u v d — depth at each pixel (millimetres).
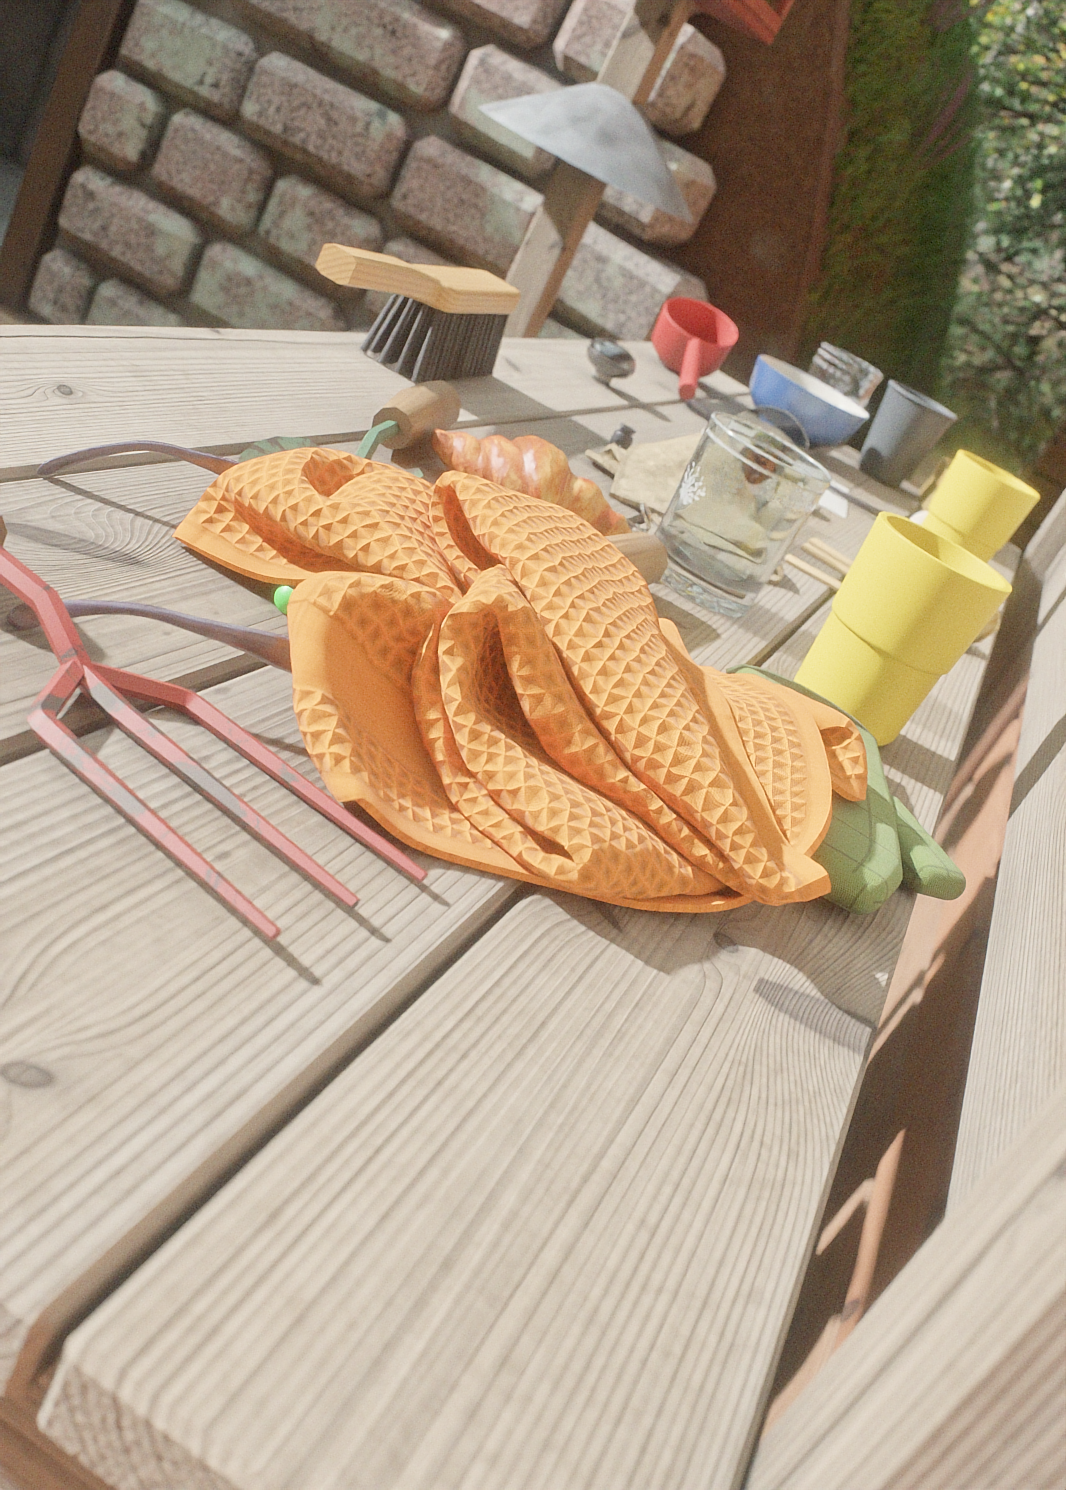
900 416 1547
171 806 393
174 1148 290
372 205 2963
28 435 563
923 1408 226
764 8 2130
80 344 686
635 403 1277
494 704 488
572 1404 284
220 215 3020
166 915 352
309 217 2947
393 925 395
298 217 2955
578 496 783
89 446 583
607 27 2620
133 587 494
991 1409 219
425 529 530
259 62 2876
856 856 537
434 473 787
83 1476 299
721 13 2158
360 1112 326
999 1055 451
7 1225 255
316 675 433
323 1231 291
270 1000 343
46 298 3201
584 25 2632
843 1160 1685
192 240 3060
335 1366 265
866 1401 251
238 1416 246
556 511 560
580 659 478
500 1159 336
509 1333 292
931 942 2098
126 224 3065
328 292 3052
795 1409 294
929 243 4562
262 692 474
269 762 427
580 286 2797
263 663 504
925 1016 1748
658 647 507
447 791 457
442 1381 274
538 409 1058
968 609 693
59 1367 248
